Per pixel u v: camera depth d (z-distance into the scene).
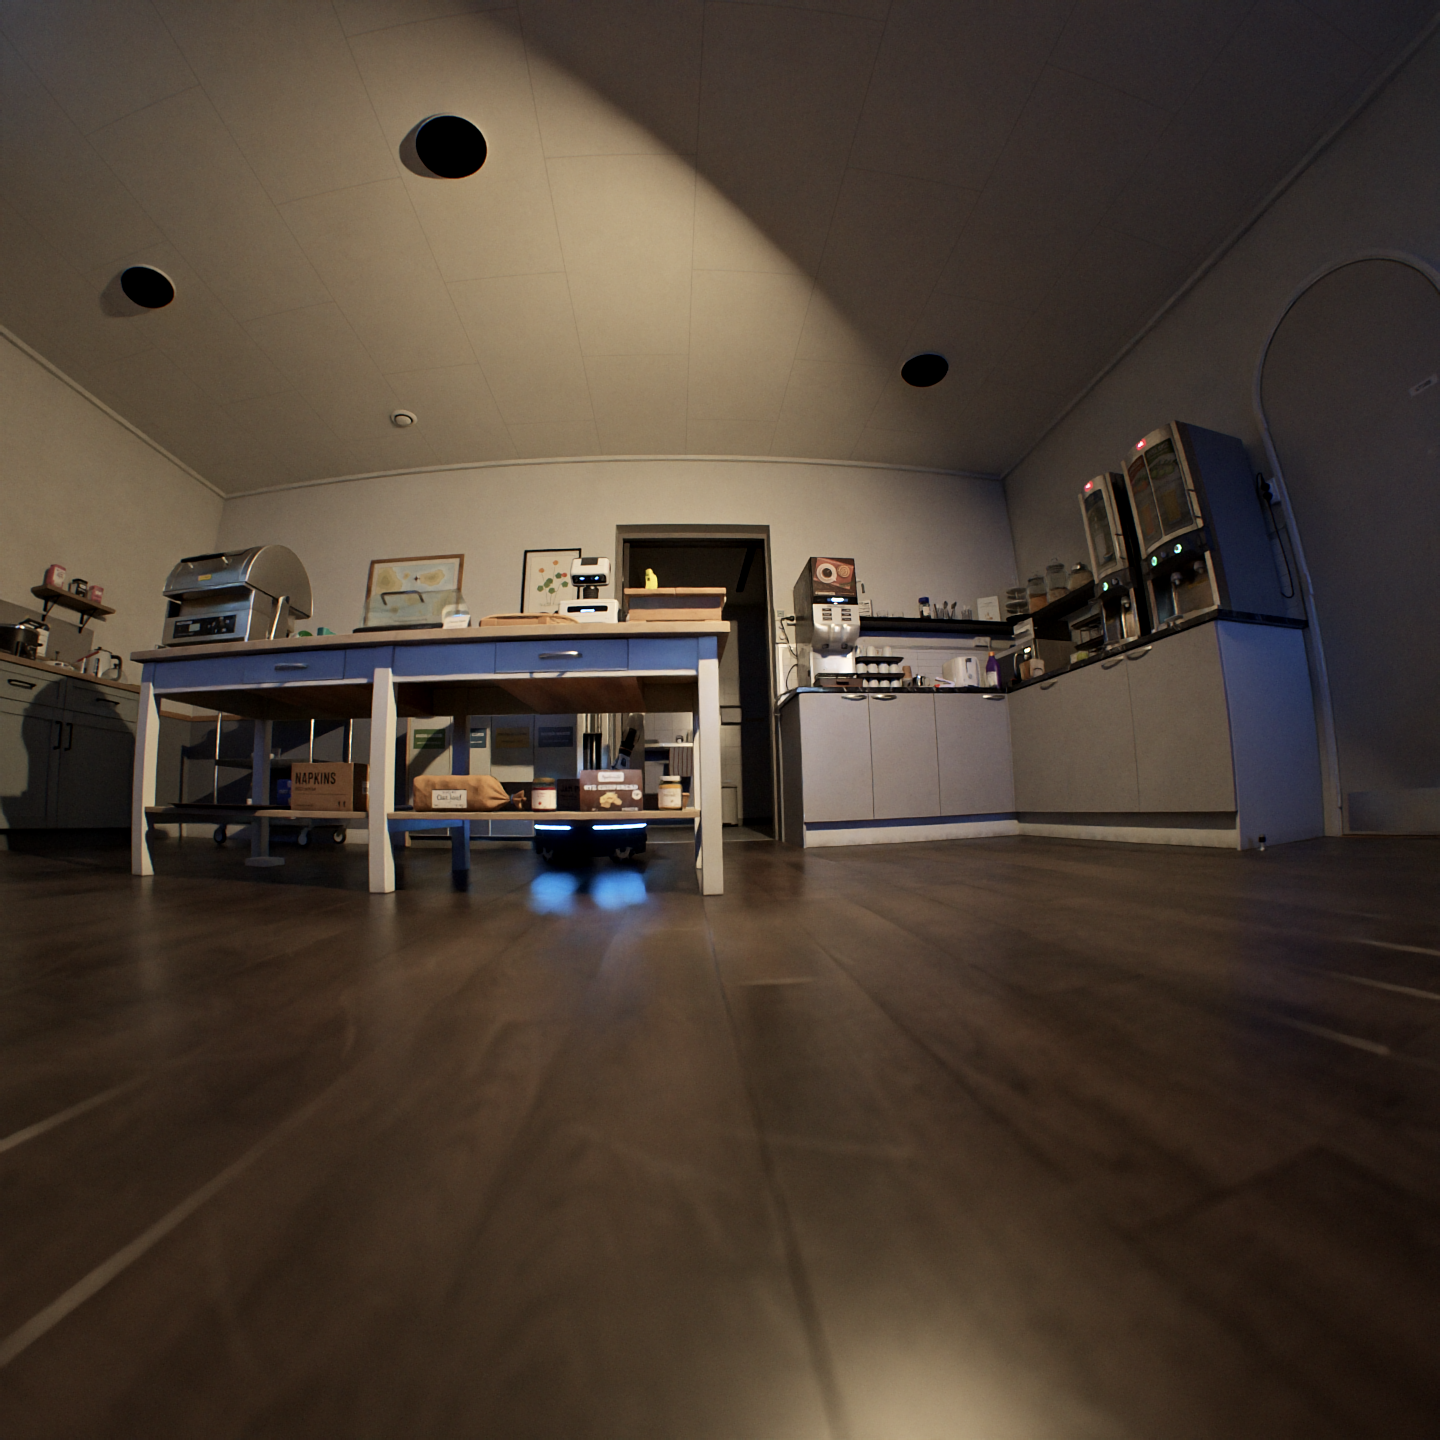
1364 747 1.503
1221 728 1.723
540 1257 0.259
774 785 3.850
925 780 3.163
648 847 3.432
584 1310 0.222
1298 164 1.199
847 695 3.167
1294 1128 0.271
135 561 2.867
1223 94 1.073
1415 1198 0.162
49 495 2.124
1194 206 1.584
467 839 2.259
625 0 1.096
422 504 3.783
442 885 1.761
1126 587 2.307
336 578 3.684
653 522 3.864
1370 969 0.480
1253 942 0.692
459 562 3.740
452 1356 0.181
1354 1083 0.291
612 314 2.564
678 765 5.843
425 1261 0.243
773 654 3.897
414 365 2.755
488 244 2.049
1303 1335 0.125
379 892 1.546
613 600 2.679
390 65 1.177
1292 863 1.255
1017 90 1.312
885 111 1.485
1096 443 2.960
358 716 2.237
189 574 1.631
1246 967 0.600
